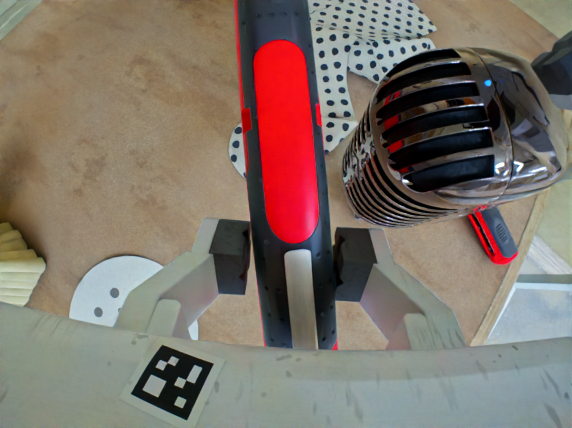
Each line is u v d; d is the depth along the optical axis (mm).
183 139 276
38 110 274
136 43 295
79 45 292
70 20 299
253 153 79
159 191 265
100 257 250
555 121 80
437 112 81
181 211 263
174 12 305
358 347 248
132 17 302
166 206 263
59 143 268
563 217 876
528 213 282
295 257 79
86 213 257
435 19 325
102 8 304
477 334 256
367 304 88
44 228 251
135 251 254
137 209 261
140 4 307
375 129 96
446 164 82
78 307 238
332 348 86
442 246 270
